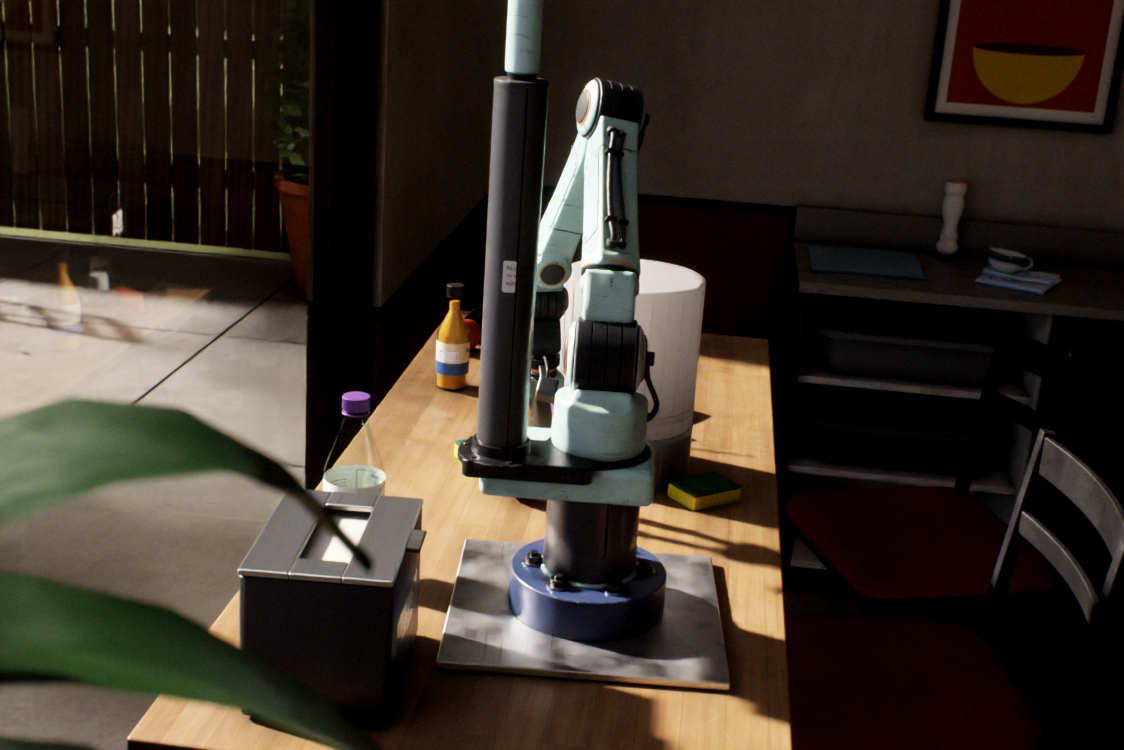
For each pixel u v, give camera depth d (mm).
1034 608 3921
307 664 1301
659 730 1349
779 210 4124
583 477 1437
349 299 2787
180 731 1300
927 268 3876
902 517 2589
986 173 4018
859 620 2210
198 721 1317
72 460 360
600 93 1546
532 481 1442
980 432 2735
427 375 2318
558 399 1477
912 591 2381
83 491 332
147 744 1284
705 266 4201
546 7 4042
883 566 2402
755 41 3994
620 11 4018
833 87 4004
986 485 3813
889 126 4015
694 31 4008
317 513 385
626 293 1462
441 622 1525
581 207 1638
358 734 460
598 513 1477
